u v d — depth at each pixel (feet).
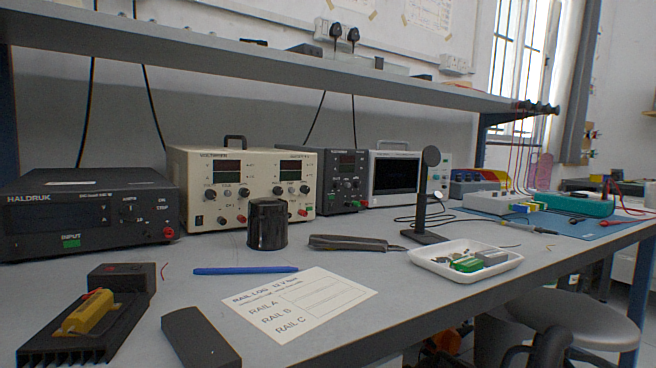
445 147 5.049
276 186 2.084
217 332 0.901
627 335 2.603
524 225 2.342
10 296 1.129
